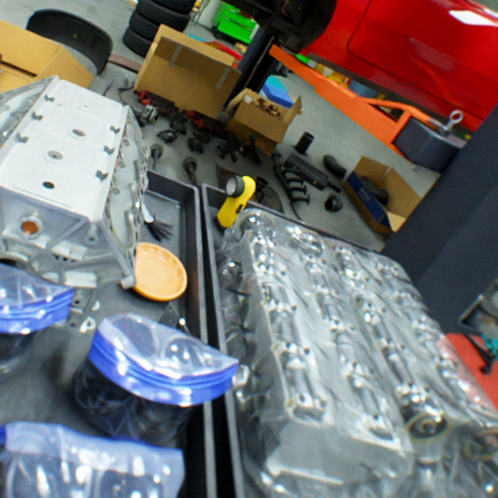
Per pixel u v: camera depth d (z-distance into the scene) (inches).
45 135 34.46
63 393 28.28
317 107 269.68
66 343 31.30
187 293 40.27
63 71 127.27
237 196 50.14
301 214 134.89
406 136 71.86
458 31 86.43
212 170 133.22
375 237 144.93
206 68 156.31
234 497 25.38
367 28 83.71
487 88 90.74
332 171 179.23
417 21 84.44
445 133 68.72
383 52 86.31
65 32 166.64
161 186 52.46
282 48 95.87
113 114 42.75
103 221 28.66
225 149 141.17
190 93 159.46
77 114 39.70
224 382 31.42
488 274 66.38
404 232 71.31
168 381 26.49
